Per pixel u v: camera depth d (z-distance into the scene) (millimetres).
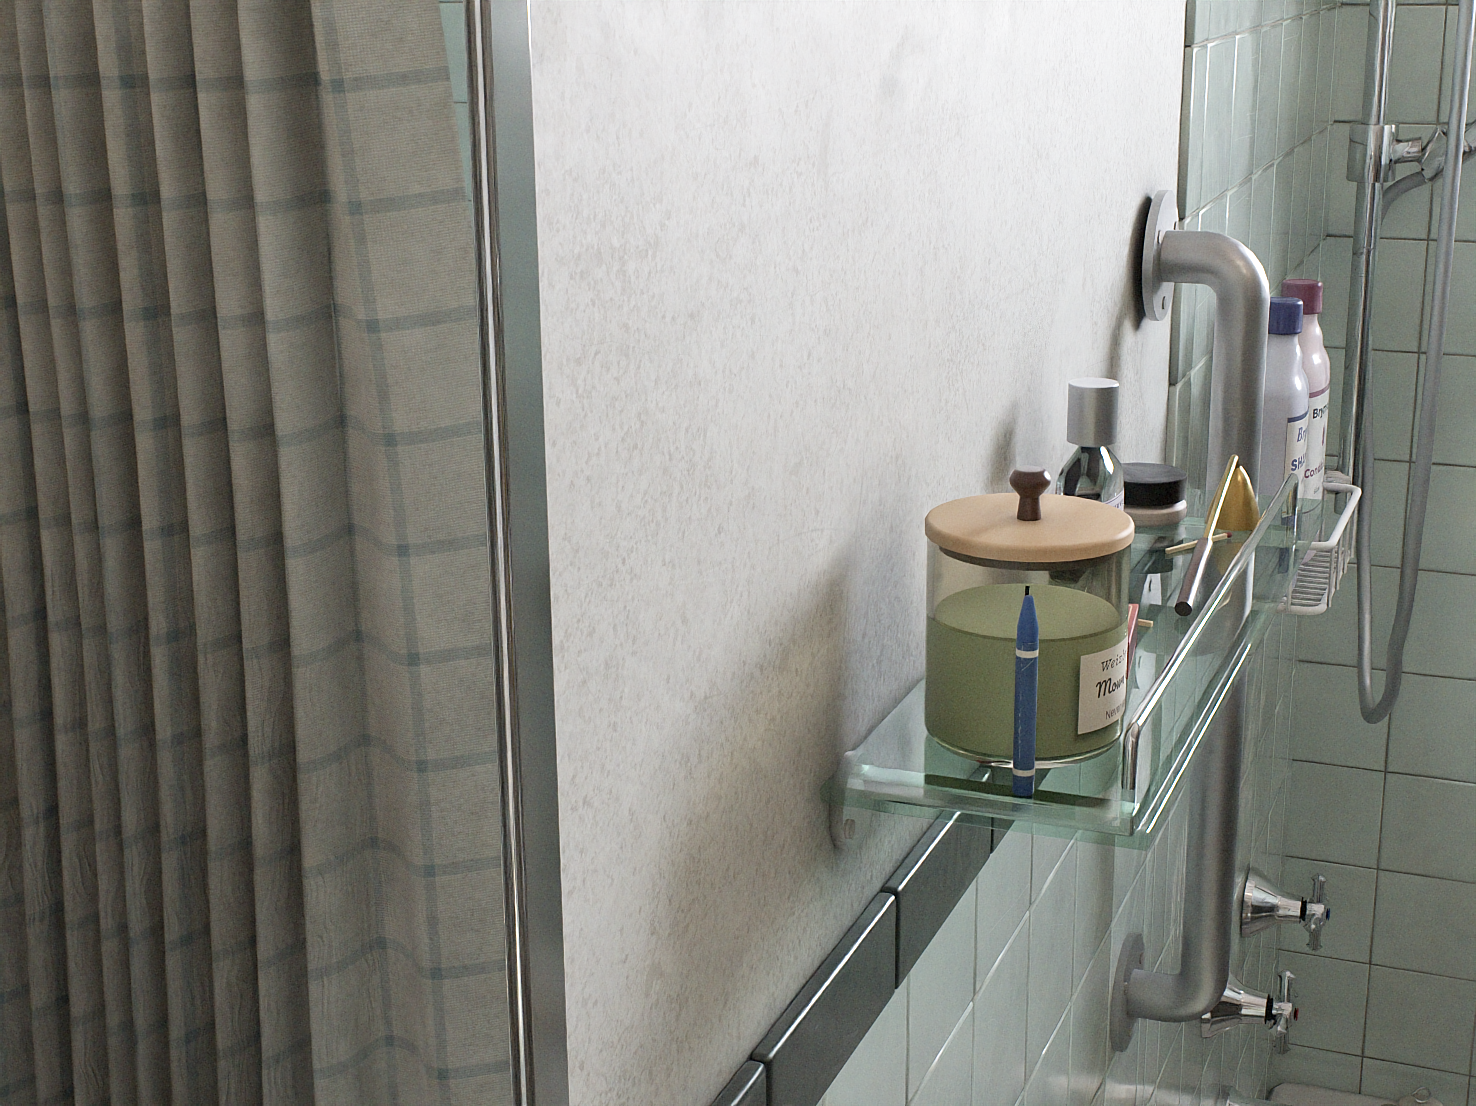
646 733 667
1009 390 1040
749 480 728
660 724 677
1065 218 1112
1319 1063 2326
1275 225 1765
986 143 960
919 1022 976
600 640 629
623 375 626
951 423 951
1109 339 1240
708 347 684
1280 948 2308
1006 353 1028
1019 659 791
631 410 634
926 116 874
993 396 1013
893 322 859
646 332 638
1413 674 2177
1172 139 1356
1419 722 2186
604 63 595
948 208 915
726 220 687
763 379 732
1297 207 1877
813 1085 829
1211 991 1412
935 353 918
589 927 642
